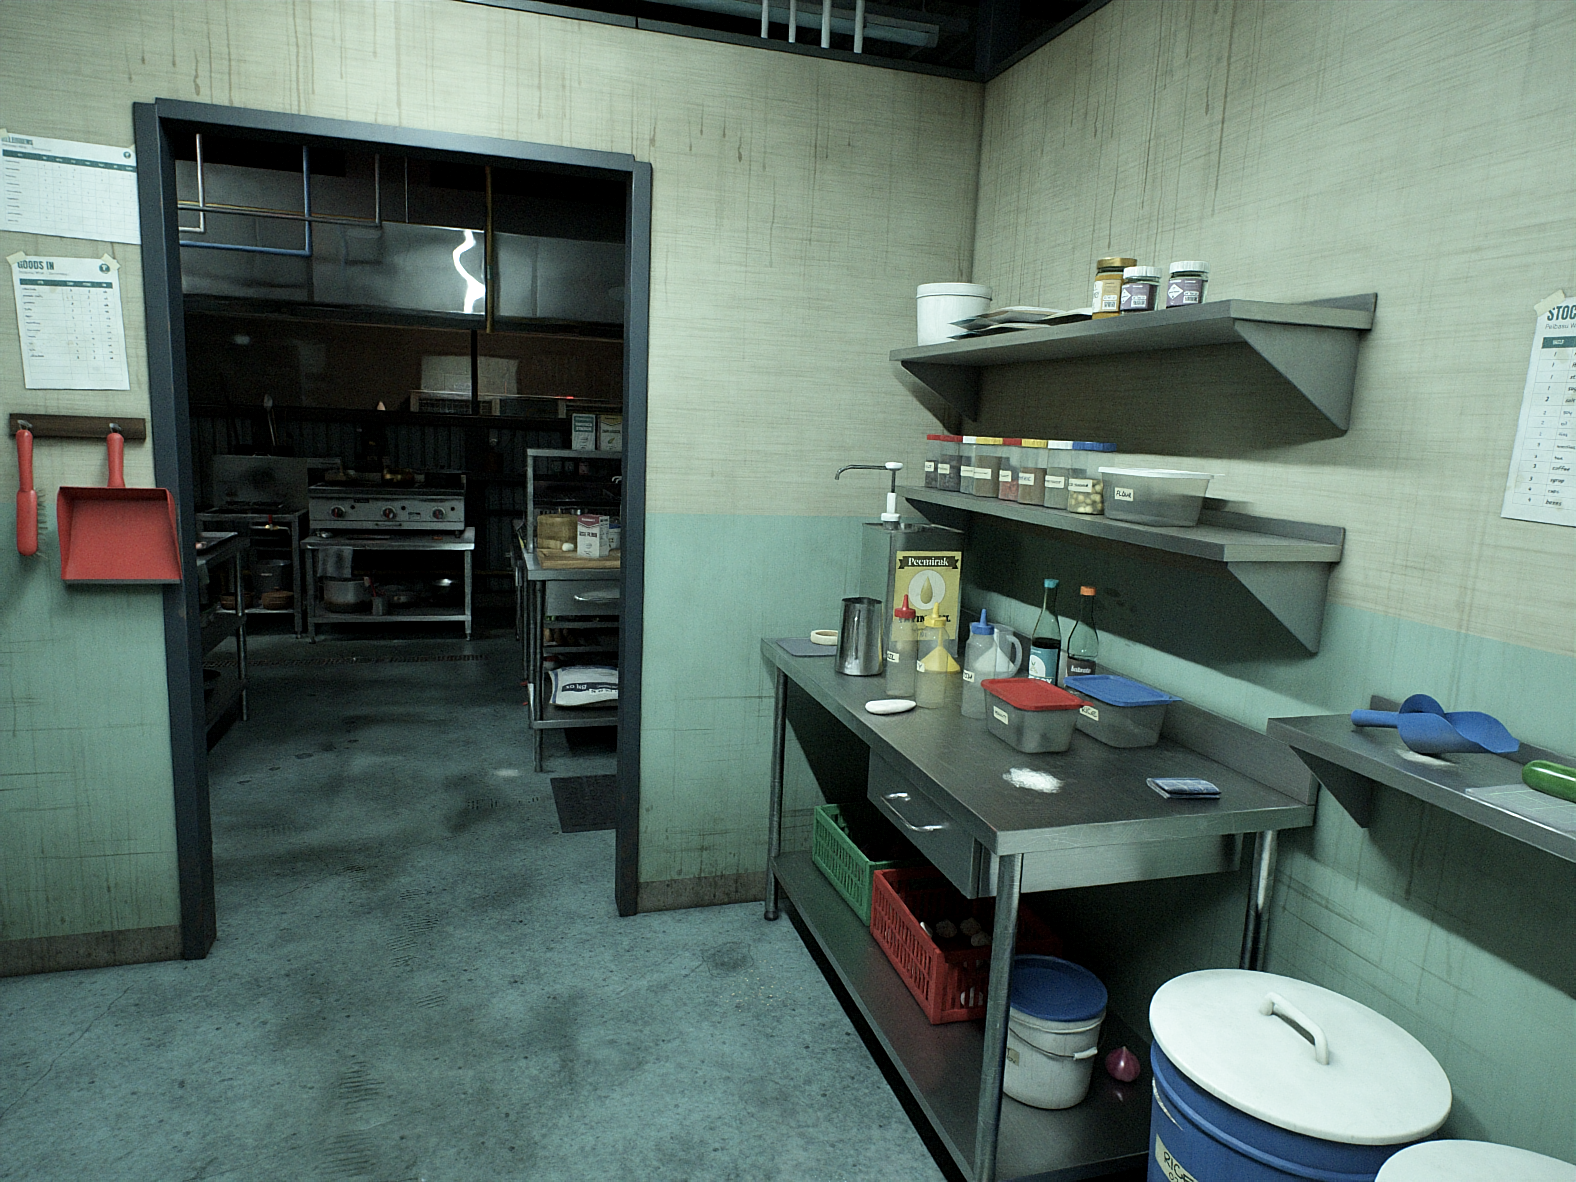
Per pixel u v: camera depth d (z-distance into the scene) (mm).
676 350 2708
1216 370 1943
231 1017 2371
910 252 2851
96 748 2466
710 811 2965
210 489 6866
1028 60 2607
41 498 2343
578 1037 2353
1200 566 1990
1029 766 1844
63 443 2338
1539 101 1346
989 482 2492
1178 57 2045
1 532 2332
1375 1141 1263
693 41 2588
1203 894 1987
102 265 2298
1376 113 1592
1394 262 1562
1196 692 2003
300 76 2350
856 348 2853
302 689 5125
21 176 2227
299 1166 1917
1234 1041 1436
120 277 2315
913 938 2234
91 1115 2029
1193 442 2008
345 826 3477
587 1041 2339
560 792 3858
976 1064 1999
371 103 2401
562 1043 2328
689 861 2973
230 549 4167
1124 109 2218
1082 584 2384
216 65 2299
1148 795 1720
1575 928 1308
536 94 2502
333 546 5965
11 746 2412
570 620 4864
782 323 2780
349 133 2388
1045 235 2533
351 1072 2194
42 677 2406
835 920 2558
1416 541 1528
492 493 7406
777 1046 2351
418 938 2762
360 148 2472
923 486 2880
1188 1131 1407
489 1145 1994
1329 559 1654
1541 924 1350
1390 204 1568
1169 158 2073
